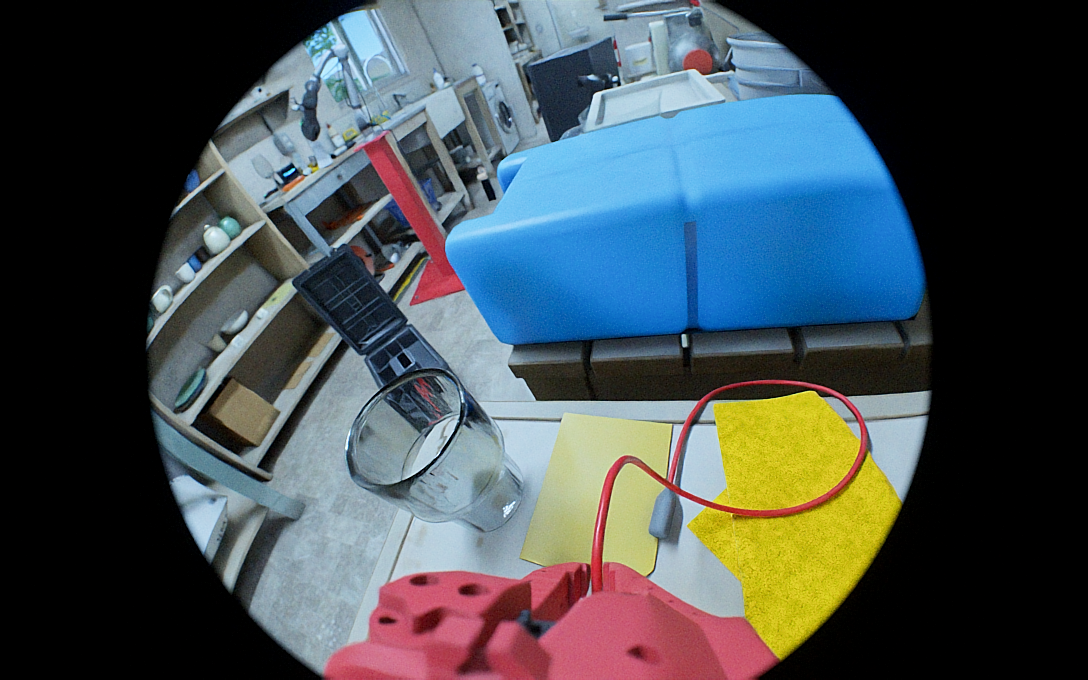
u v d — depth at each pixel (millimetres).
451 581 58
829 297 259
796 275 252
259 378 1827
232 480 1093
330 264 1230
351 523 1231
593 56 2406
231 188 1433
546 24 5034
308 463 1527
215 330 1609
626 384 395
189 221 1447
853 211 202
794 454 210
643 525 218
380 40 2689
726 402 259
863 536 163
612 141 346
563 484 255
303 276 1182
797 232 226
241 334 1591
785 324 293
